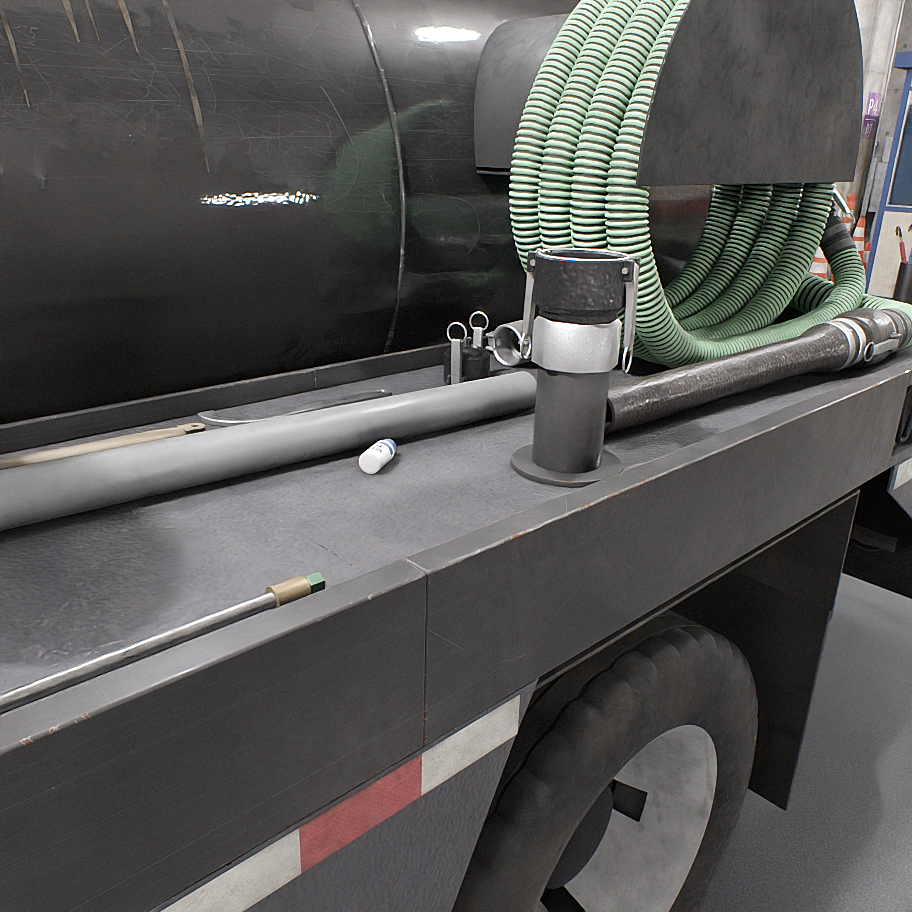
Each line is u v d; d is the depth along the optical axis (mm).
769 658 1613
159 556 781
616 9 1263
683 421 1214
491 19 1598
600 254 974
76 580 735
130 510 875
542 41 1448
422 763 757
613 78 1208
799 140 1439
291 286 1303
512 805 1021
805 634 1544
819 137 1485
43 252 1036
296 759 644
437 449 1075
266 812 638
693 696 1230
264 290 1272
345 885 731
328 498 918
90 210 1062
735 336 1485
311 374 1301
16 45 1000
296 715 631
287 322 1331
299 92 1256
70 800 516
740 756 1449
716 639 1292
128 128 1083
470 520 874
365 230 1362
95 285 1093
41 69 1016
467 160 1485
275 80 1231
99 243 1079
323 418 1011
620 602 928
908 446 1508
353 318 1423
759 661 1631
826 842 1874
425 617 706
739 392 1293
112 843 547
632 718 1112
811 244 1657
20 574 742
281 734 625
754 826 1913
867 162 10421
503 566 758
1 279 1013
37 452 941
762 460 1082
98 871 546
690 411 1262
